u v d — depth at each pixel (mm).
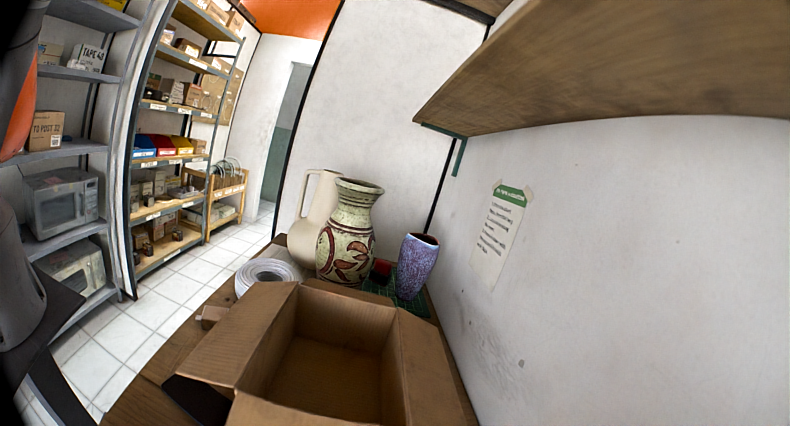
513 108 405
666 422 96
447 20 867
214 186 1981
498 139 619
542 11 142
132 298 911
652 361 143
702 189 134
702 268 123
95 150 547
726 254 101
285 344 374
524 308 366
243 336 254
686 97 128
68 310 139
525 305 367
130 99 680
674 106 153
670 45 93
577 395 209
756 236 72
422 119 787
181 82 1324
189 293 1300
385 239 1059
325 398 322
